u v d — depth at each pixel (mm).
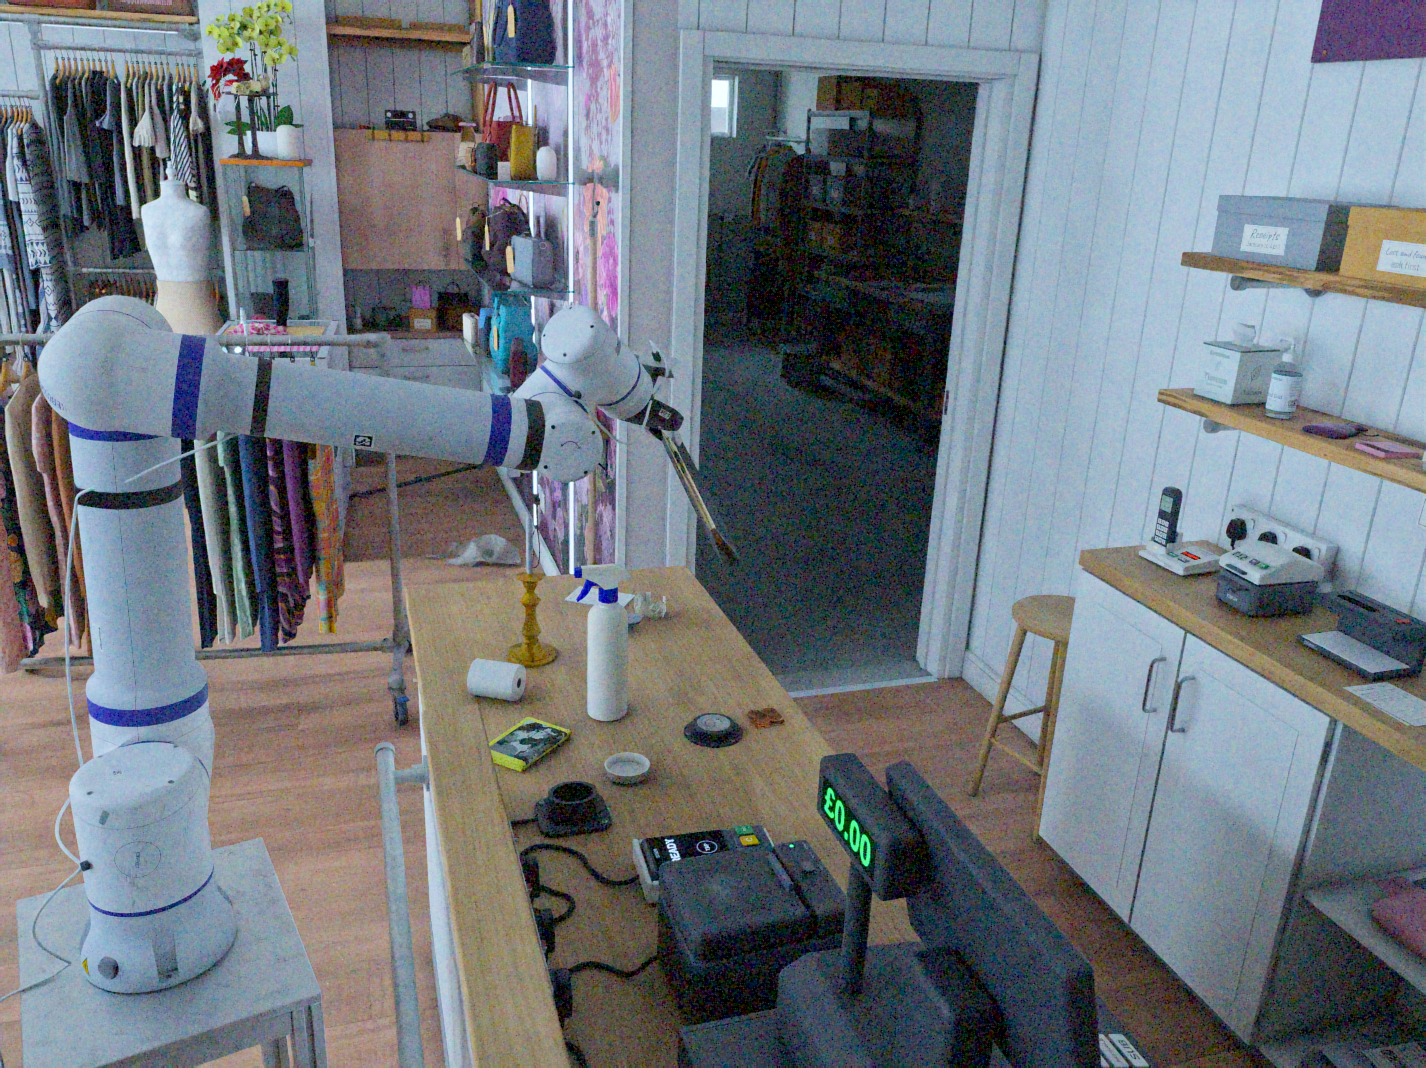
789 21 3200
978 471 3865
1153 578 2637
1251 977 2345
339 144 5774
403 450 1494
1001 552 3857
